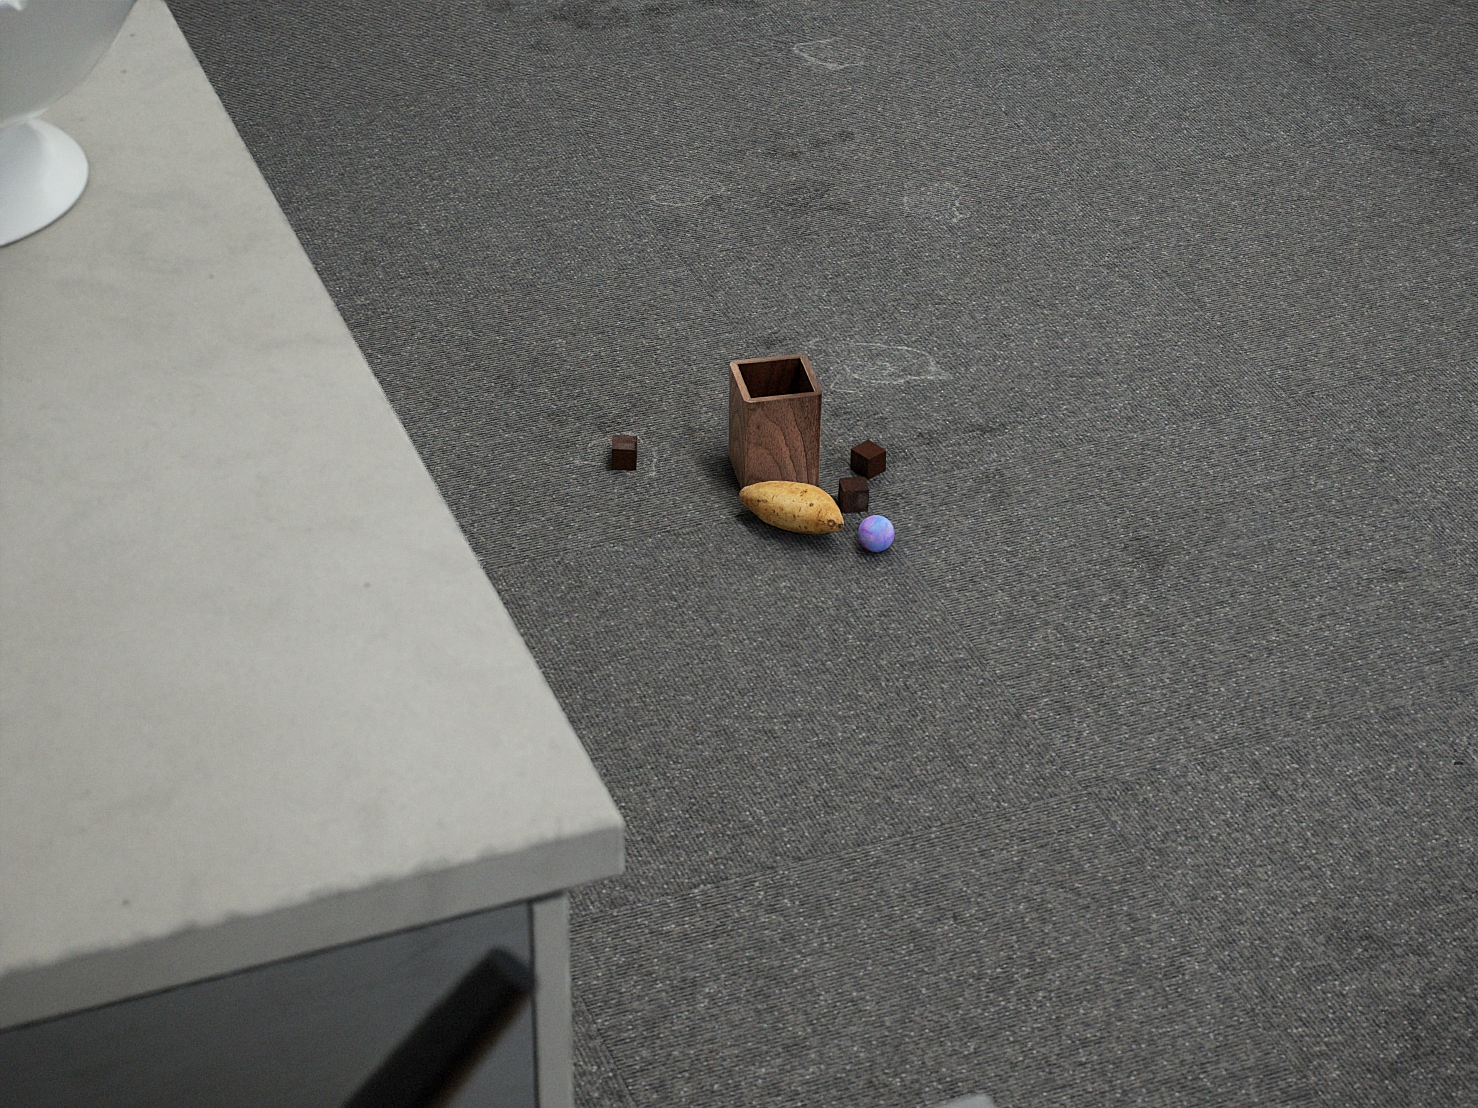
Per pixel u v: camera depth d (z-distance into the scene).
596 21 3.938
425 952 1.314
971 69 3.839
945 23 3.947
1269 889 2.574
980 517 3.023
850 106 3.751
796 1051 2.409
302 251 1.715
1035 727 2.750
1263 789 2.682
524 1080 1.381
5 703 1.375
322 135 3.670
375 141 3.659
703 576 2.935
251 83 3.781
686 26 3.930
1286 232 3.505
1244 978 2.484
